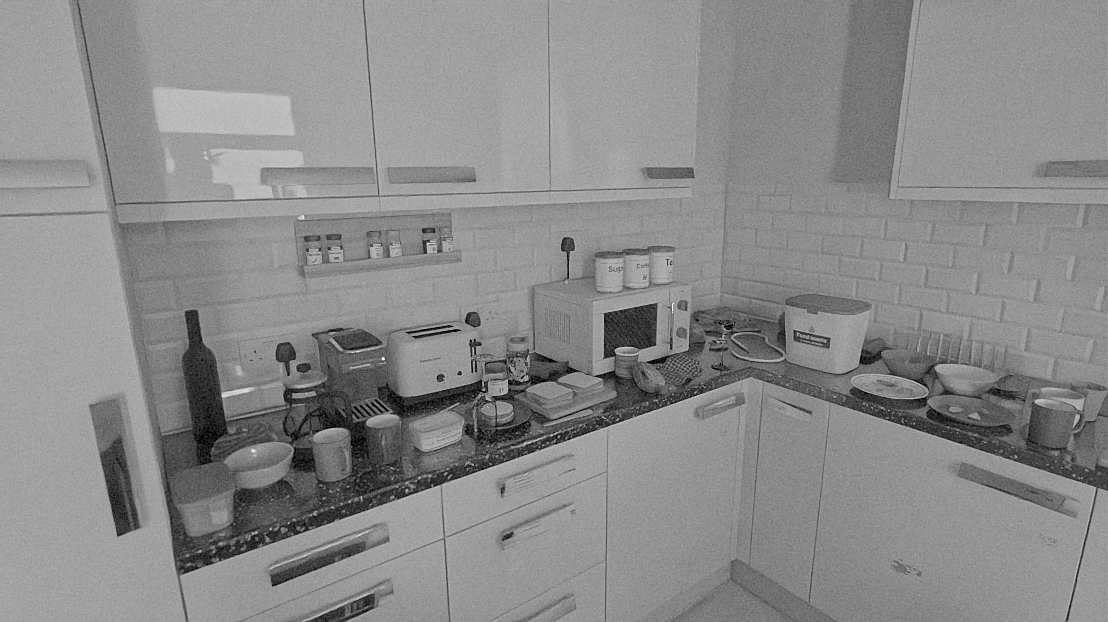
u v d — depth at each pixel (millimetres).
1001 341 1814
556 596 1566
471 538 1357
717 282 2651
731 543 2056
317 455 1189
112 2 1002
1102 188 1363
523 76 1508
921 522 1543
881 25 1972
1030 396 1489
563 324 1867
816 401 1743
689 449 1806
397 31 1297
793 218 2331
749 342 2171
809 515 1820
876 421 1603
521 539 1412
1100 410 1518
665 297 1912
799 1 2191
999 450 1355
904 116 1668
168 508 1070
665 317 1930
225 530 1043
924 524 1538
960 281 1882
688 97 1886
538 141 1572
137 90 1043
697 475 1857
